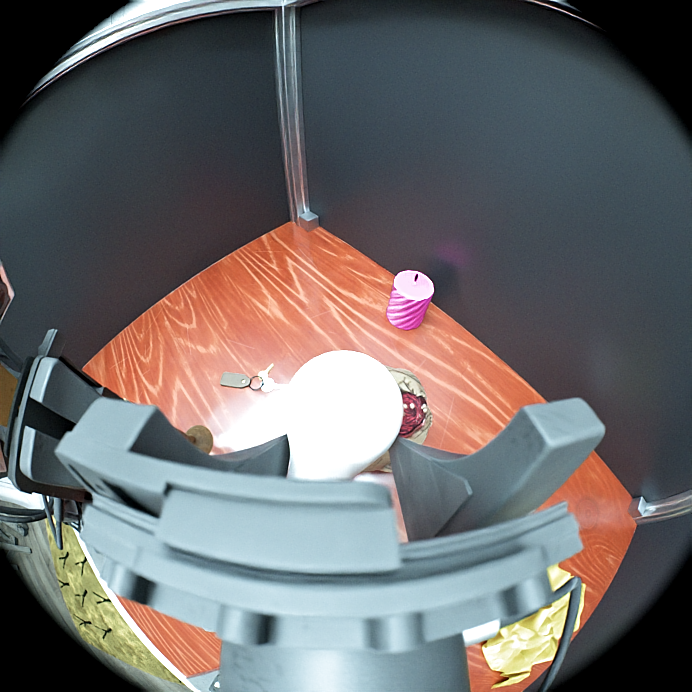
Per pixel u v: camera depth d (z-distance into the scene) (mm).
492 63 151
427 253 458
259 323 495
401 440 122
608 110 93
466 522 55
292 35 247
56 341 72
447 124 263
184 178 385
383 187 429
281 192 584
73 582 437
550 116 157
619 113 83
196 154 366
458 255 408
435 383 440
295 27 230
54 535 51
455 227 377
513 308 381
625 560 190
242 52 248
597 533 262
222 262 587
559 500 317
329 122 396
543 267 297
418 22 151
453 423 403
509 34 101
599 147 135
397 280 440
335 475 115
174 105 258
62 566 466
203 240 519
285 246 616
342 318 505
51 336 70
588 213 199
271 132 440
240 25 190
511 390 433
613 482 312
